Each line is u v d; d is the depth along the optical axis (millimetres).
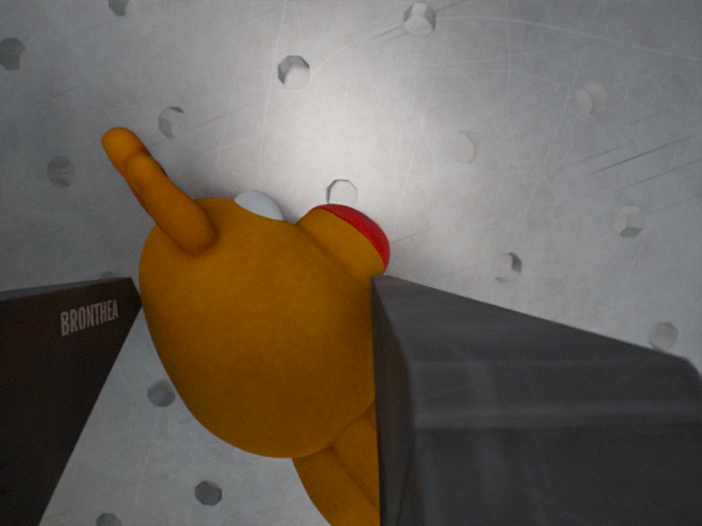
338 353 115
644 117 167
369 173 173
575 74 166
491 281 178
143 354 187
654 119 167
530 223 174
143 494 196
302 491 193
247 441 118
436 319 58
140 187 112
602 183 171
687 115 166
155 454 193
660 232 173
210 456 192
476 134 170
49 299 92
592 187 171
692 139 167
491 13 164
